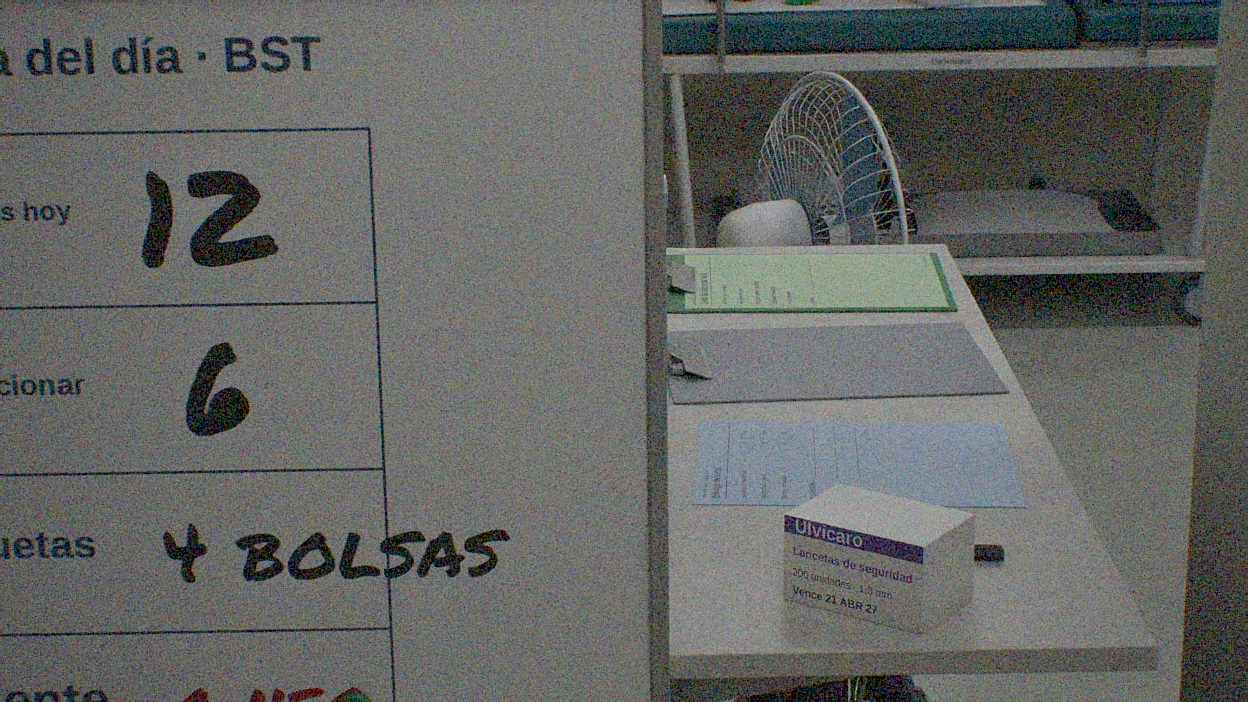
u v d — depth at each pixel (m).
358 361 1.700
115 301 1.685
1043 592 1.905
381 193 1.665
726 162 6.716
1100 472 5.182
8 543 1.735
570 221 1.673
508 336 1.696
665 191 1.681
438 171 1.661
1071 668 1.812
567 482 1.728
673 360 2.439
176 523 1.733
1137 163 6.732
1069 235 6.137
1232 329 2.060
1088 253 6.151
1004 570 1.948
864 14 5.927
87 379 1.701
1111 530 4.869
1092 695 4.157
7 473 1.720
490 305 1.689
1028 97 6.674
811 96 6.665
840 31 5.929
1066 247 6.146
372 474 1.724
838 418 2.303
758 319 2.612
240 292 1.684
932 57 5.930
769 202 3.131
